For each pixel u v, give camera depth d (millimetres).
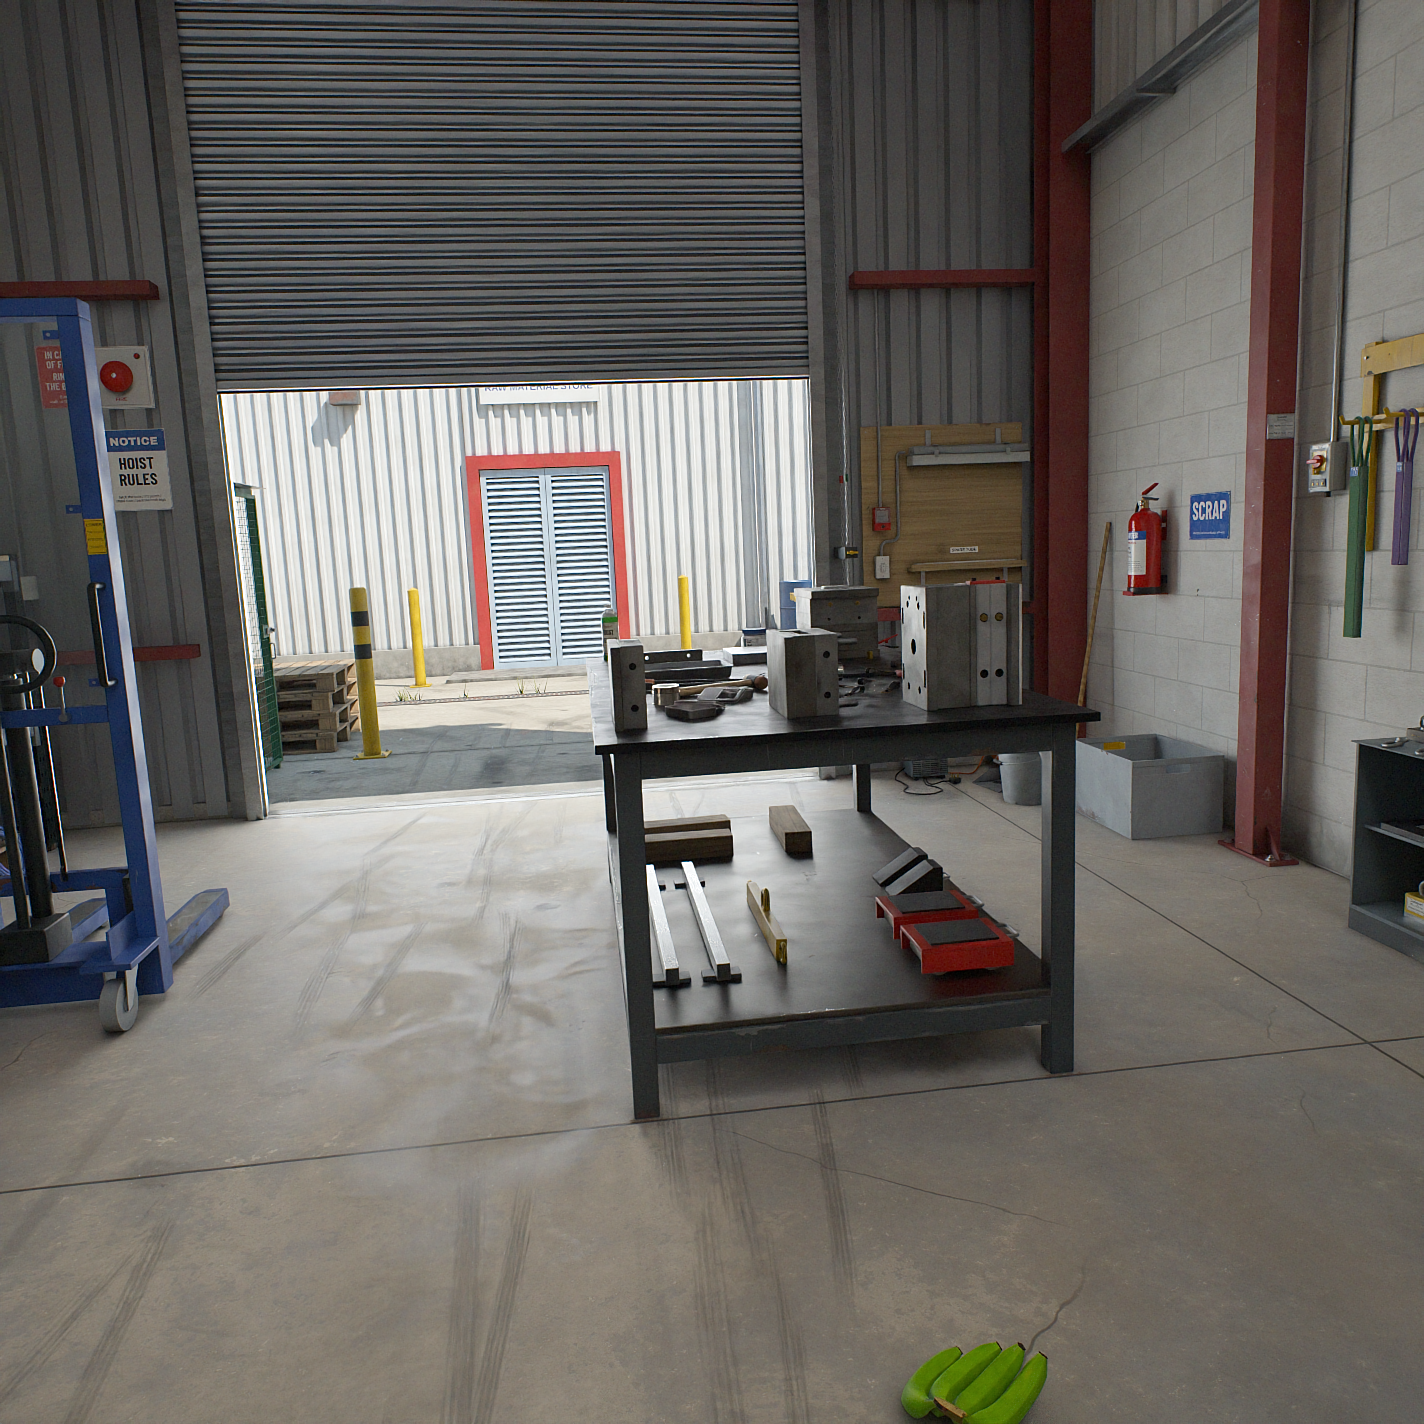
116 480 5371
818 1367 1724
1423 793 3432
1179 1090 2520
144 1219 2196
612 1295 1911
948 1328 1796
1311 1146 2271
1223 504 4543
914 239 5750
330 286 5330
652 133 5401
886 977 2701
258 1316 1898
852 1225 2077
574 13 5297
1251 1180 2163
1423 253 3417
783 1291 1902
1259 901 3752
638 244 5468
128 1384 1752
